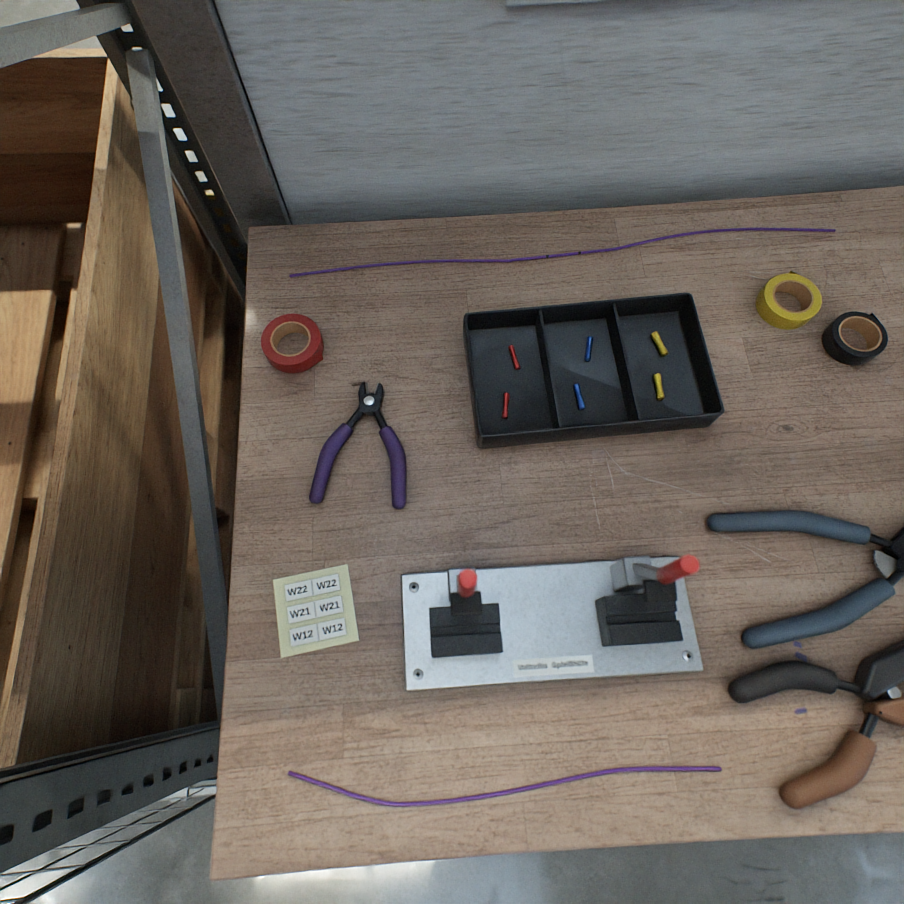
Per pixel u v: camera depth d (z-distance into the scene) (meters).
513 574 0.558
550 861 1.246
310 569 0.571
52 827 0.564
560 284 0.682
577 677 0.528
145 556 1.020
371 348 0.653
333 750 0.519
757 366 0.646
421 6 0.523
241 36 0.538
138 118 0.954
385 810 0.504
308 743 0.521
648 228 0.708
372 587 0.566
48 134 1.212
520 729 0.525
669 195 0.752
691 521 0.588
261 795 0.508
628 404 0.617
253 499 0.595
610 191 0.738
